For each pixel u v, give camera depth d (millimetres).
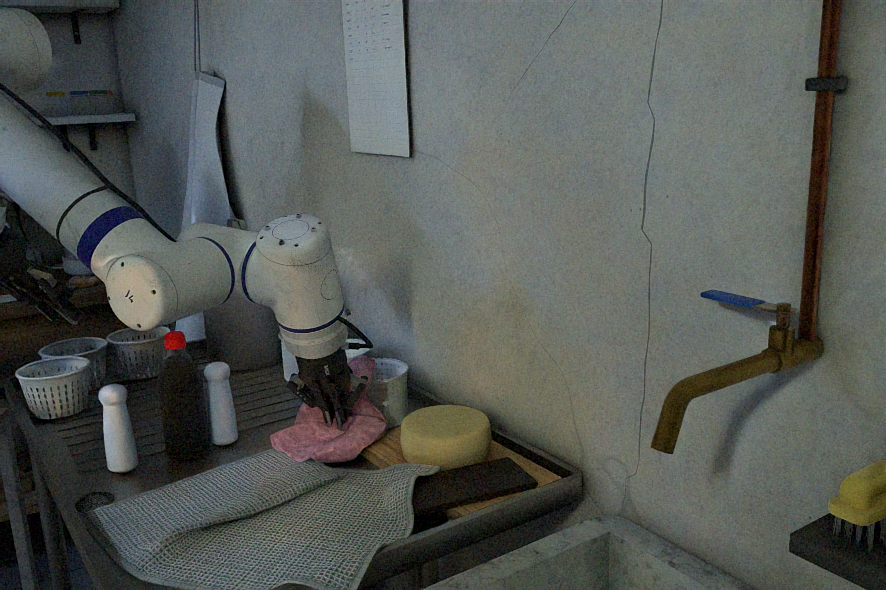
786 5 799
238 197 2137
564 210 1113
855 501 705
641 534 1065
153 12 2481
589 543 1058
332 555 1019
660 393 1024
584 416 1149
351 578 929
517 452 1262
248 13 1882
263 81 1878
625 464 1097
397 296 1535
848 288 794
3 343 2378
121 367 1664
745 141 862
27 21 1349
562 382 1177
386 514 1110
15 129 1124
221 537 1069
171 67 2426
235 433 1349
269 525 1095
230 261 1143
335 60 1578
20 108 2786
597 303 1090
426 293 1447
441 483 1132
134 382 1659
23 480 2585
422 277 1449
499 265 1255
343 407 1312
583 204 1081
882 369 780
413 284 1479
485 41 1192
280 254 1092
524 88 1139
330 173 1679
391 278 1543
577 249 1105
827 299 815
